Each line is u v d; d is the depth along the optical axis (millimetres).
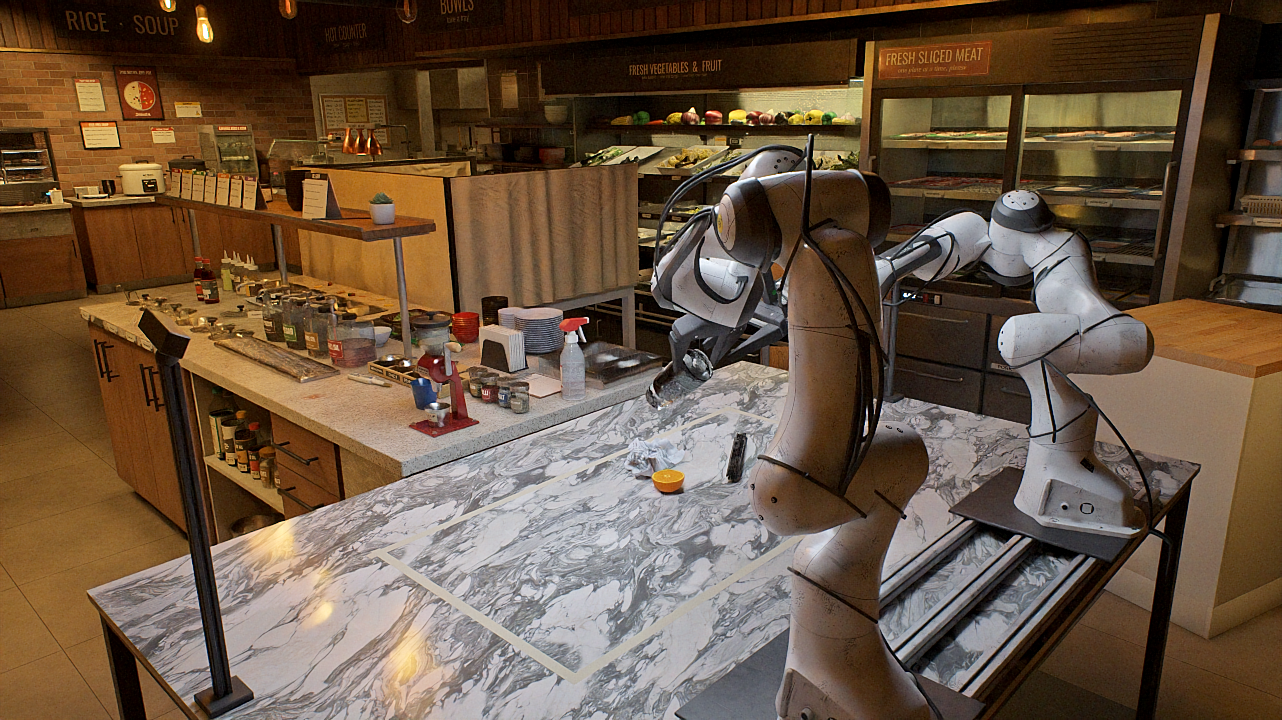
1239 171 4169
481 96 10495
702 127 5709
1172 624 2982
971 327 4316
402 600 1509
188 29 9359
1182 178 3576
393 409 2480
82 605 3213
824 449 998
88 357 6459
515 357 2795
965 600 1427
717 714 1160
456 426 2315
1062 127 4454
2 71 8356
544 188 4051
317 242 4601
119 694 1601
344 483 2412
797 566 1101
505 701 1248
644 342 5918
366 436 2278
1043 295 1715
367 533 1750
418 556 1656
